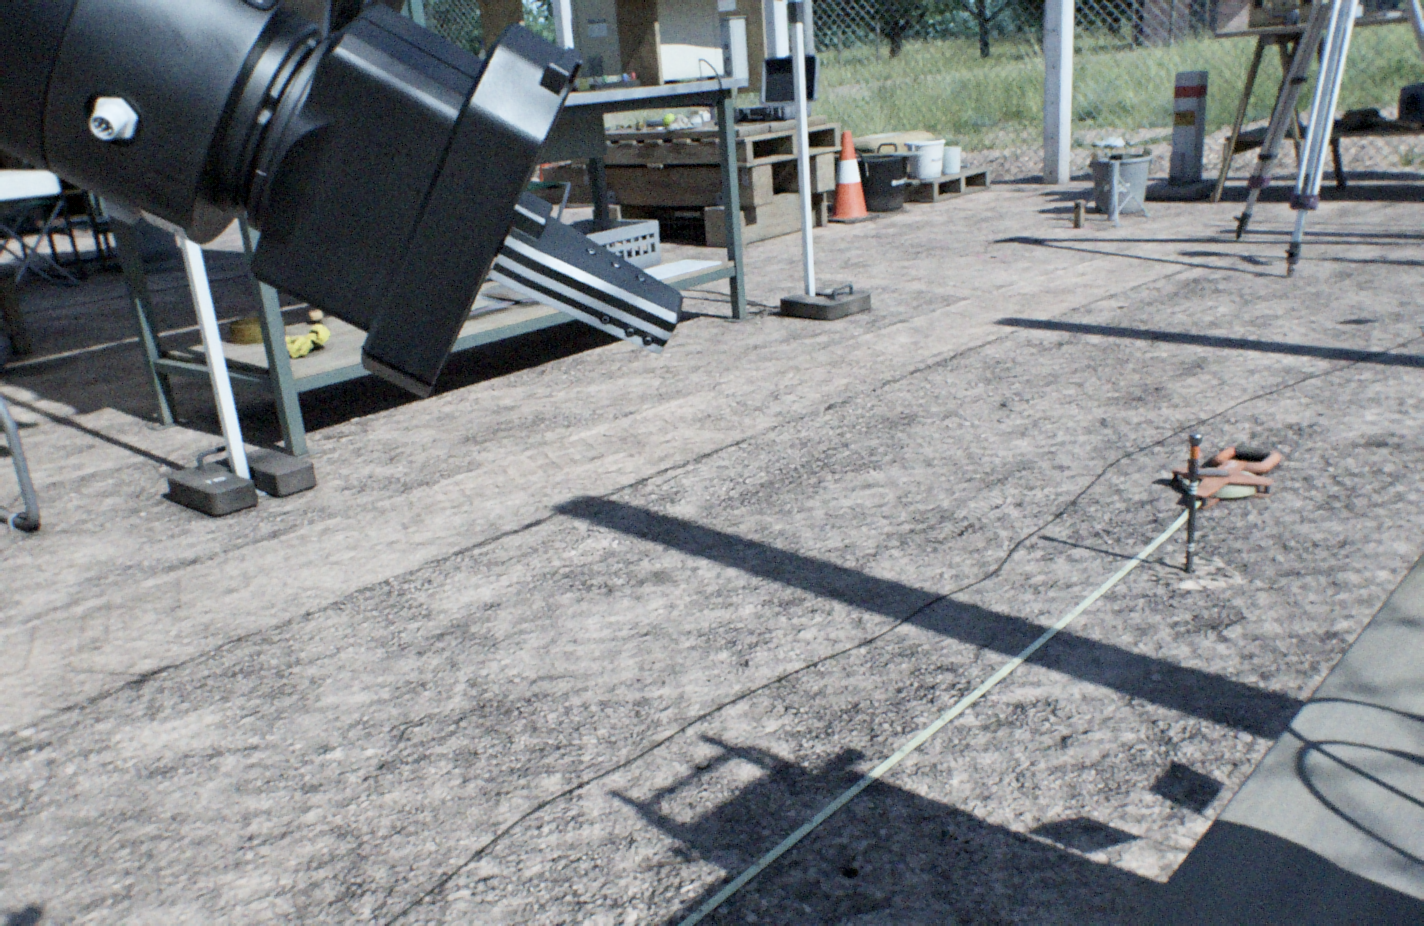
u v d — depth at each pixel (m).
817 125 6.409
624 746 1.727
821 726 1.737
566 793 1.627
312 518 2.749
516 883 1.458
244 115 0.359
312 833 1.591
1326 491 2.445
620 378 3.775
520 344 4.357
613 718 1.803
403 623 2.178
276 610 2.277
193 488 2.828
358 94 0.358
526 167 0.364
